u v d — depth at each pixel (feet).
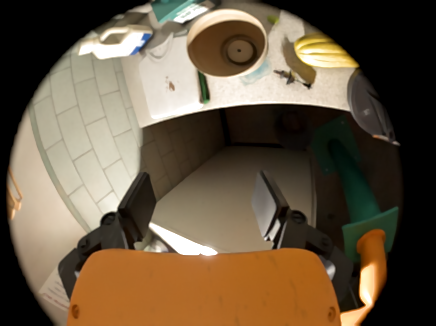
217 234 1.617
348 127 2.106
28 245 0.707
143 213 0.297
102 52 0.672
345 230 0.953
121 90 1.522
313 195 1.701
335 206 3.482
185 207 2.155
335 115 2.213
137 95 1.522
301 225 0.202
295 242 0.179
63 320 0.852
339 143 2.240
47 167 0.952
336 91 0.534
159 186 2.546
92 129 1.375
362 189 1.095
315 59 0.388
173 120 2.499
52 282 0.936
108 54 0.758
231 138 4.394
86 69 0.933
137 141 2.008
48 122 0.812
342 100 0.543
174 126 2.554
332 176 3.126
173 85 1.070
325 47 0.269
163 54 0.915
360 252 0.820
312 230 0.213
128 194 0.256
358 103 0.412
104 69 1.154
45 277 0.852
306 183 1.945
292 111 2.862
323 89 0.593
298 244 0.176
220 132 3.916
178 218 1.987
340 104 0.573
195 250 1.707
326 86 0.563
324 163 3.075
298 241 0.180
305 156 2.658
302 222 0.215
